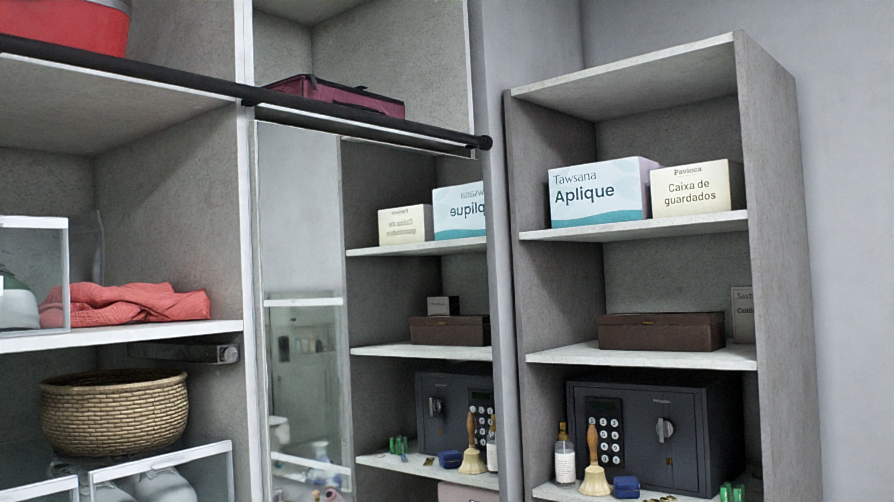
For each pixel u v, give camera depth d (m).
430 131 1.453
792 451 1.408
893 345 1.553
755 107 1.349
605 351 1.623
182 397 1.130
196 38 1.227
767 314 1.312
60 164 1.457
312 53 2.033
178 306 1.135
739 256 1.754
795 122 1.638
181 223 1.256
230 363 1.150
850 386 1.611
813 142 1.667
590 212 1.648
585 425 1.678
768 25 1.734
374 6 1.862
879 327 1.572
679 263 1.857
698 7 1.852
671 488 1.538
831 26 1.637
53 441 1.064
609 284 1.992
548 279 1.756
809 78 1.672
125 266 1.406
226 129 1.160
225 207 1.161
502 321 1.649
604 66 1.514
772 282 1.357
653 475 1.563
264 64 1.900
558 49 1.960
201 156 1.212
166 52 1.299
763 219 1.334
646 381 1.629
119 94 1.060
